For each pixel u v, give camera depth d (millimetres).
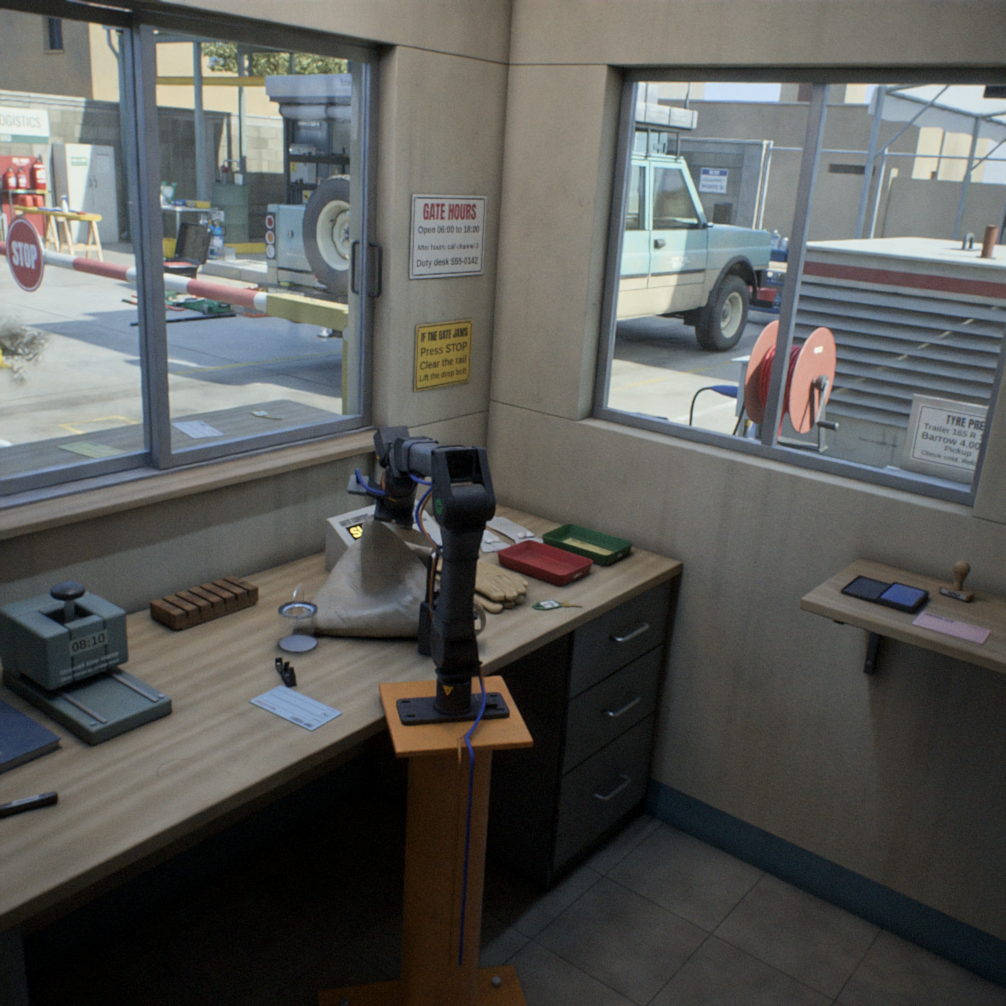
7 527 1813
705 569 2557
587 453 2707
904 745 2329
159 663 1917
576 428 2712
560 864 2507
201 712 1762
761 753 2568
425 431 2702
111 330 9338
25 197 14344
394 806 2797
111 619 1759
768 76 2279
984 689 2190
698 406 7857
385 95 2358
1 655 1783
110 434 2422
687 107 8924
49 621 1721
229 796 1545
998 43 1924
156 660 1927
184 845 2388
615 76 2473
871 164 8533
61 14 1809
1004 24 1911
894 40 2034
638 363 9435
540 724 2408
